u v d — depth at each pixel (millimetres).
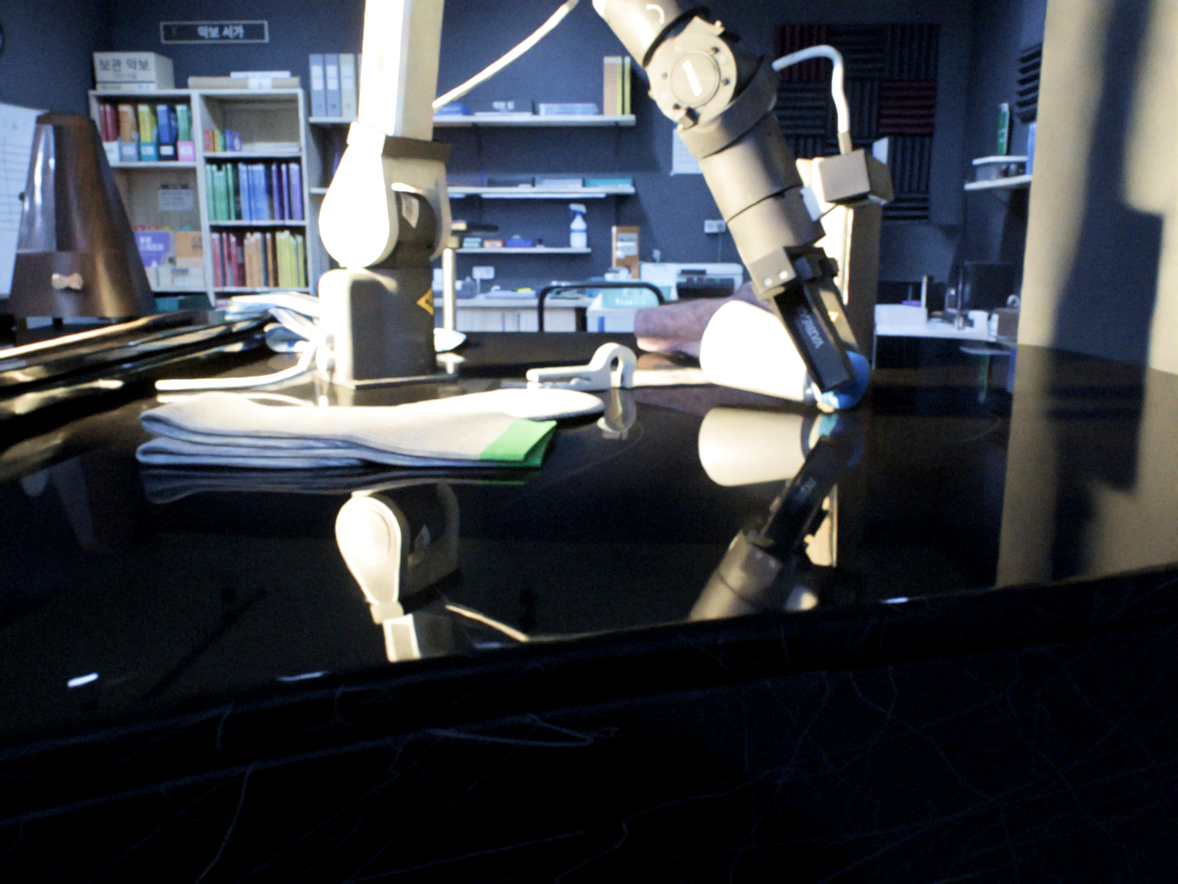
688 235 5905
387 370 806
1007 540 397
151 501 455
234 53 5839
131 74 5600
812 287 648
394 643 297
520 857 315
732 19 5649
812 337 667
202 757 265
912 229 5566
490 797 307
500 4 5702
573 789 316
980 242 5413
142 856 269
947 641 336
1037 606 344
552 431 587
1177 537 401
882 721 344
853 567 365
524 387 790
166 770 271
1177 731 393
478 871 311
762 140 662
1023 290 1308
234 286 5815
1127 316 1024
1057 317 1199
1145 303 987
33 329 1018
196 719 262
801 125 5713
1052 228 1217
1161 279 957
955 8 5573
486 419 581
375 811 295
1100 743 377
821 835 347
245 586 345
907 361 949
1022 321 1311
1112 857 392
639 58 690
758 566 366
